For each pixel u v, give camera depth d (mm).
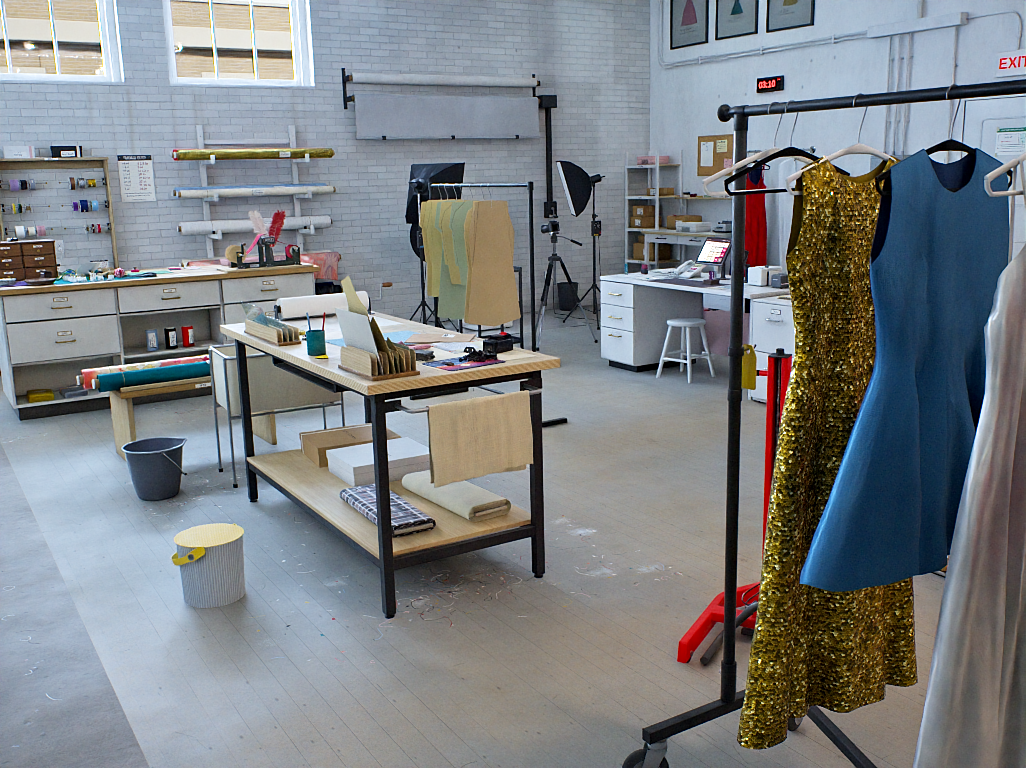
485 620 3668
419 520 3888
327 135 10084
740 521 4620
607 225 12082
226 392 5210
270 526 4718
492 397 3618
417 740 2903
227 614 3776
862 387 2231
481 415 3606
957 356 2029
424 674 3284
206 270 7710
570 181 10026
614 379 7810
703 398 7090
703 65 11250
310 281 7821
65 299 6918
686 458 5641
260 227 8309
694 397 7128
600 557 4235
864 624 2354
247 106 9624
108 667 3388
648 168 12223
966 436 2065
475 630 3590
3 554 4450
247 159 9708
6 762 2846
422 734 2933
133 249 9301
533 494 3966
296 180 9935
